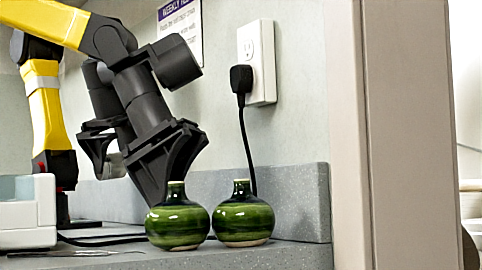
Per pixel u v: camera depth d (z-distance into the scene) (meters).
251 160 1.016
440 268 0.861
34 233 0.929
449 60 0.896
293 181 0.941
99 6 1.804
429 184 0.862
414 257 0.844
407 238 0.842
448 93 0.885
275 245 0.898
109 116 1.314
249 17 1.090
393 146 0.842
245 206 0.882
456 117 3.939
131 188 1.530
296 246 0.873
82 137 1.328
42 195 0.937
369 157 0.829
